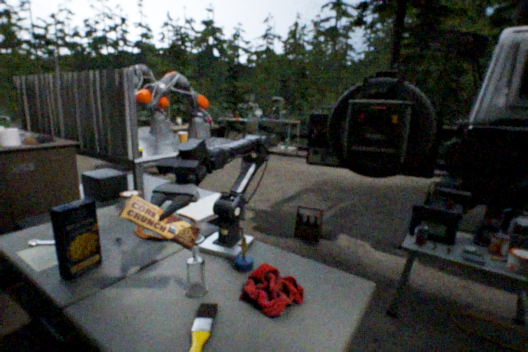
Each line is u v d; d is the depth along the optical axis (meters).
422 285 2.082
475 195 2.173
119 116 1.900
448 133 2.252
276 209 3.498
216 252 0.961
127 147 1.898
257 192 4.142
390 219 3.295
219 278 0.840
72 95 2.209
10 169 1.720
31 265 0.877
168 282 0.814
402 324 1.707
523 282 1.361
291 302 0.720
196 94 2.906
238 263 0.872
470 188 2.183
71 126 2.313
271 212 3.384
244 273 0.868
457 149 2.446
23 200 1.803
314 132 2.740
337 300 0.760
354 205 3.723
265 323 0.673
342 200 3.905
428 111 2.093
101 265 0.888
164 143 2.667
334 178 5.069
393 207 3.693
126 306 0.716
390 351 1.515
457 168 2.328
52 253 0.947
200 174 0.796
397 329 1.665
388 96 2.184
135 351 0.589
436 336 1.626
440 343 1.578
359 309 0.730
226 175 5.053
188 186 0.733
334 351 0.603
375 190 4.419
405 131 2.021
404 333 1.638
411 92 2.112
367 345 1.544
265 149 1.085
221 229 0.983
